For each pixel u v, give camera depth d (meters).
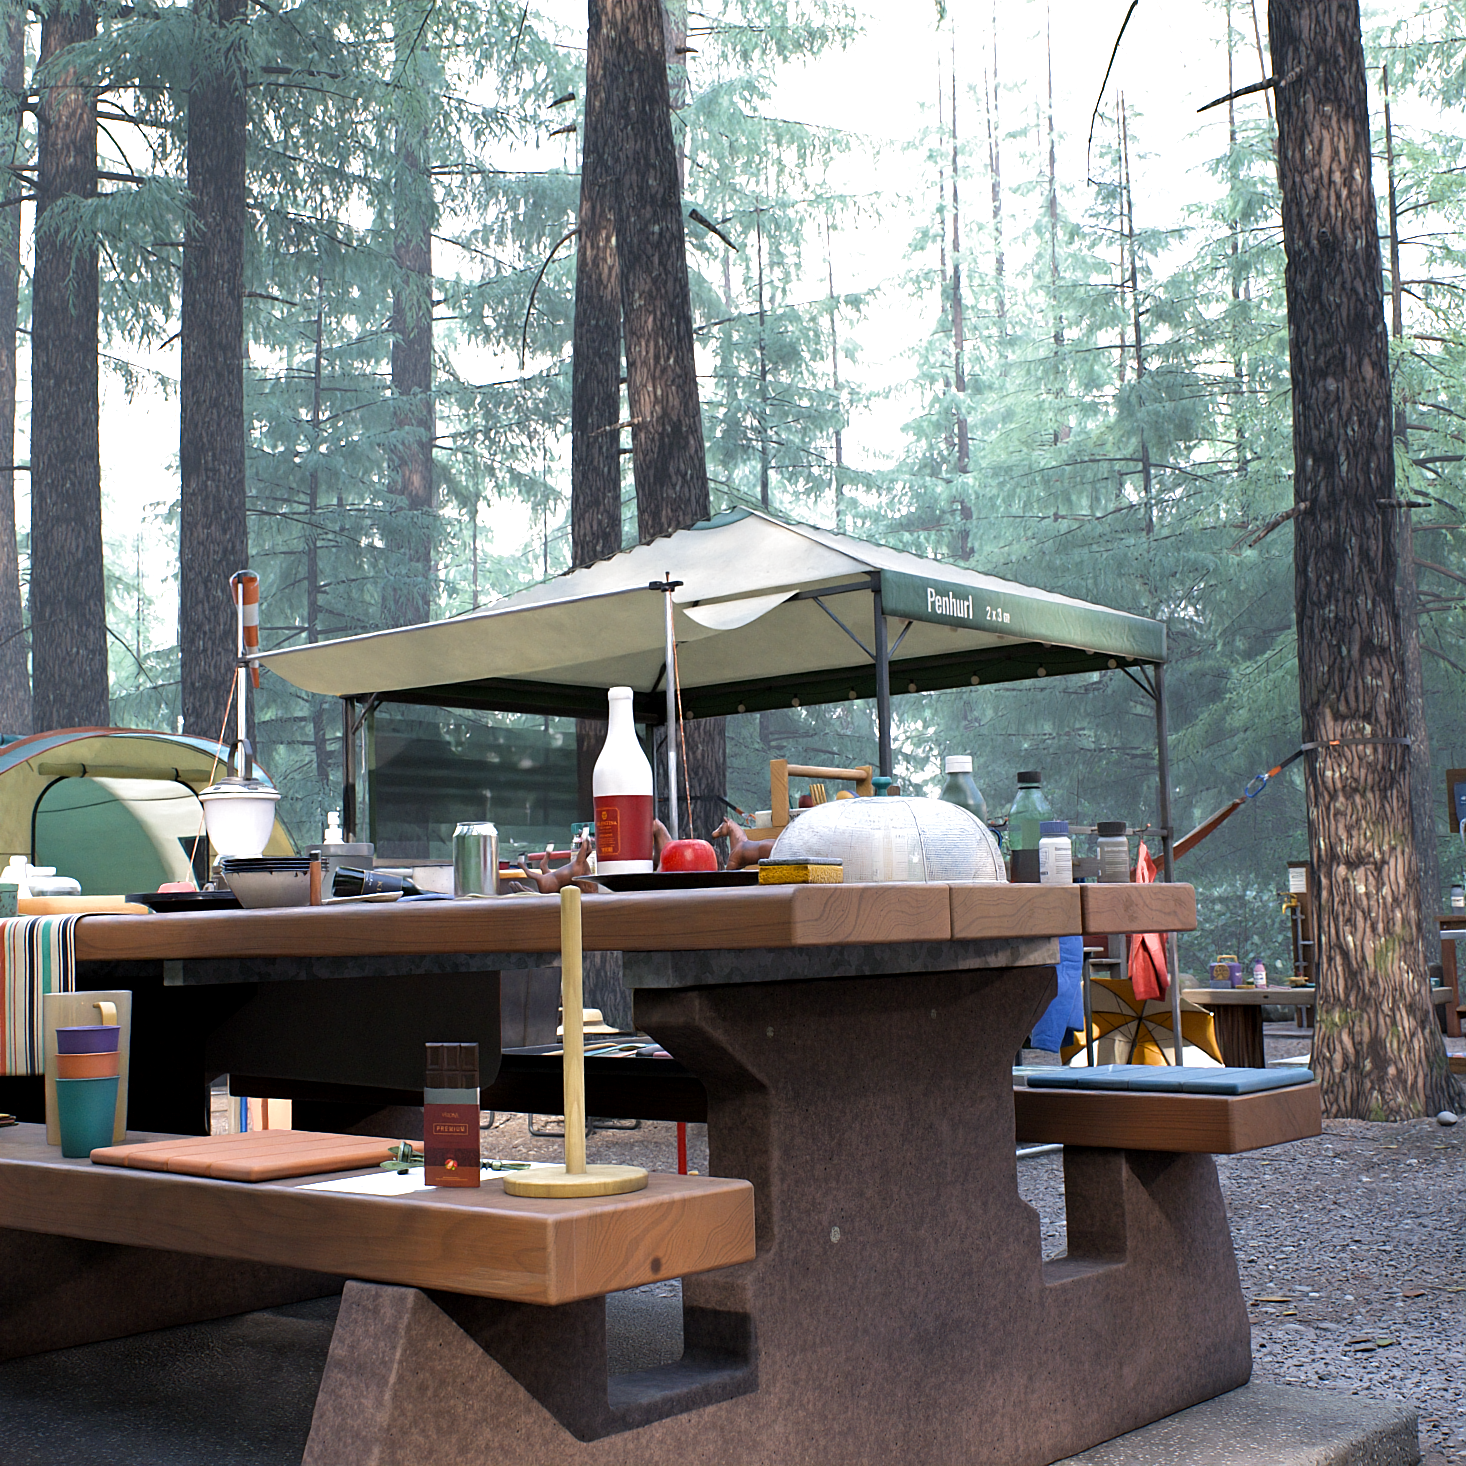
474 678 7.789
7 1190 2.510
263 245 18.286
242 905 2.945
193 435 15.583
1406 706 8.565
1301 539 8.692
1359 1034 8.312
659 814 11.012
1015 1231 2.807
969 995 2.773
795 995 2.487
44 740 11.085
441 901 2.590
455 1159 2.108
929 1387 2.624
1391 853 8.372
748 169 27.076
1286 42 8.910
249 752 4.173
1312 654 8.570
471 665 7.695
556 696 10.092
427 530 23.596
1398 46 18.720
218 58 15.467
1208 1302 3.199
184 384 15.703
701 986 2.435
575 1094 2.066
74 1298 3.857
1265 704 17.117
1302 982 10.555
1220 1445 2.909
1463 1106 8.355
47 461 16.743
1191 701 20.164
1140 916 2.753
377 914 2.655
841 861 2.367
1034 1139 3.120
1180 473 23.646
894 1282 2.588
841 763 23.362
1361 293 8.647
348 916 2.694
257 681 9.032
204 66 15.336
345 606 23.916
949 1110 2.713
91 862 13.745
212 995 4.147
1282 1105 3.025
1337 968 8.405
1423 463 17.339
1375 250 8.732
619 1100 3.711
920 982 2.688
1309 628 8.589
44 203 17.096
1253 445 20.523
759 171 28.953
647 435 11.203
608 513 12.725
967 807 3.029
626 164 11.342
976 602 7.522
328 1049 4.168
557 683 10.104
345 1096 4.237
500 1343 2.076
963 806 3.031
